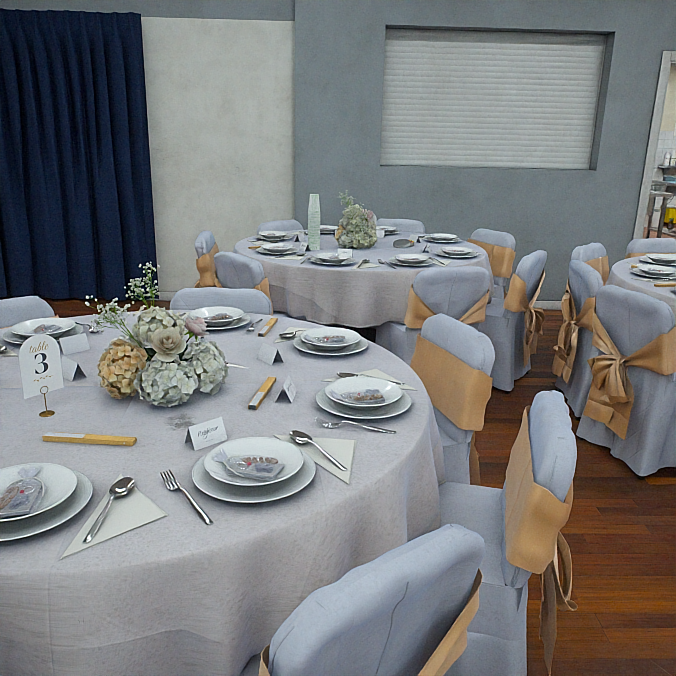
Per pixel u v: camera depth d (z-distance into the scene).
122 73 4.947
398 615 1.001
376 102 5.070
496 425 3.298
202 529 1.127
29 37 4.877
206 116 5.167
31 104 5.004
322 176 5.232
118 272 5.385
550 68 5.178
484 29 5.019
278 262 3.516
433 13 4.887
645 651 1.851
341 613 0.864
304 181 5.241
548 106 5.261
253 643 1.181
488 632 1.480
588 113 5.285
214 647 1.103
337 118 5.100
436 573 0.990
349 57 4.967
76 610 1.010
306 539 1.165
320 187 5.259
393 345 3.441
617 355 2.858
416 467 1.485
